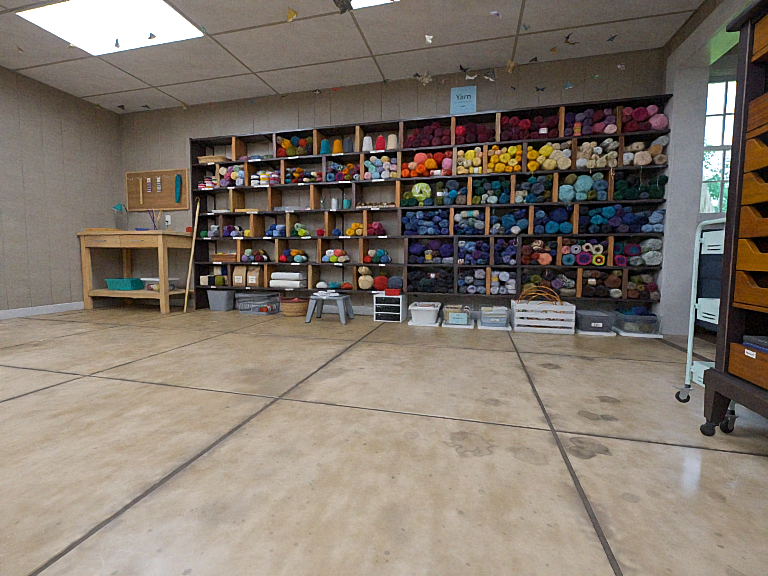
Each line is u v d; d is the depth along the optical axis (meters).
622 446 1.187
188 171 4.334
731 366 1.181
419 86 3.581
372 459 1.102
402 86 3.623
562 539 0.793
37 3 2.547
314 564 0.725
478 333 2.951
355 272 3.640
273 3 2.537
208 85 3.762
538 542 0.784
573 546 0.774
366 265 3.599
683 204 2.869
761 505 0.906
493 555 0.749
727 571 0.714
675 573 0.709
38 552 0.750
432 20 2.710
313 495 0.934
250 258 3.935
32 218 3.676
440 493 0.945
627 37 2.902
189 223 4.389
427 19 2.699
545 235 3.160
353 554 0.750
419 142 3.392
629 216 2.965
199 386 1.712
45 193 3.785
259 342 2.597
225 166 4.063
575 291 3.135
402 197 3.615
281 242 3.907
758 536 0.805
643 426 1.330
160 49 3.112
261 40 2.974
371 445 1.184
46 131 3.777
